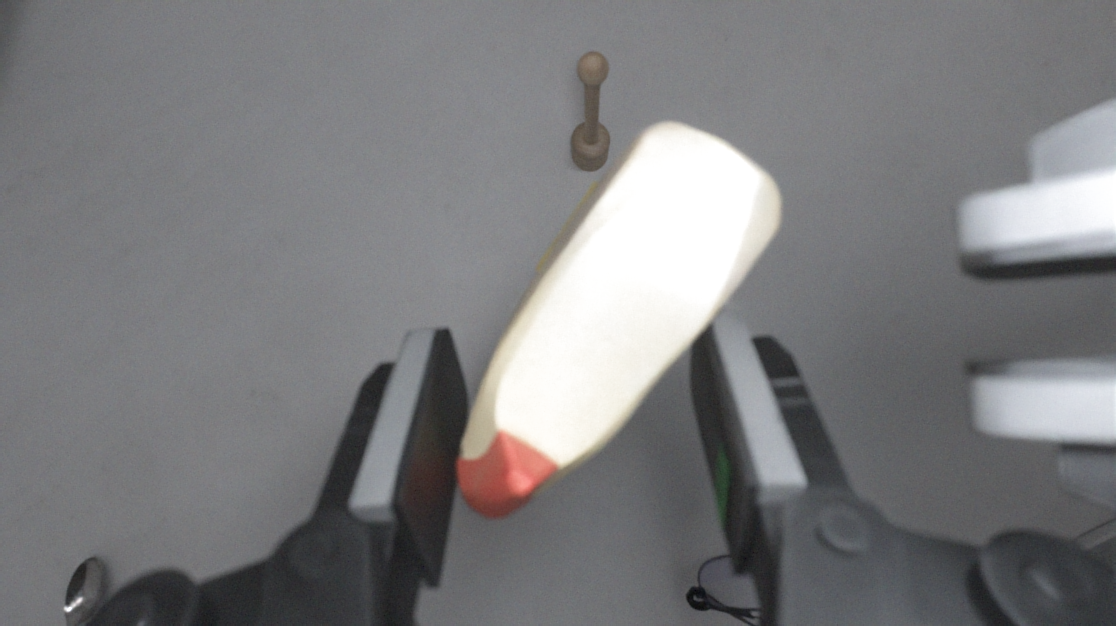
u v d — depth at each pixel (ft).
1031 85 1.050
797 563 0.199
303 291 1.076
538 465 0.278
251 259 1.082
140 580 0.219
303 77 1.095
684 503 1.036
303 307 1.075
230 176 1.091
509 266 1.066
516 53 1.084
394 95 1.088
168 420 1.073
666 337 0.287
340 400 1.065
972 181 1.046
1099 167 0.169
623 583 1.033
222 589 0.230
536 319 0.291
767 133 1.062
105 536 1.067
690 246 0.268
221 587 0.231
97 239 1.093
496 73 1.083
